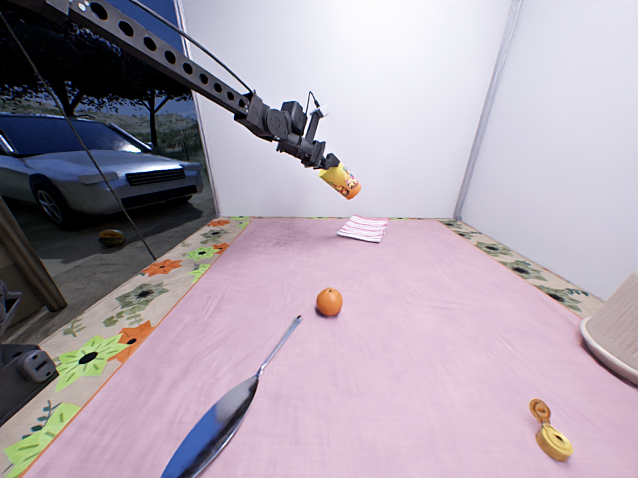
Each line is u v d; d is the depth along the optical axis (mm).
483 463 251
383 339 408
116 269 2060
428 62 815
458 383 334
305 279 585
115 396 316
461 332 424
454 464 251
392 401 311
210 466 248
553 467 249
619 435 277
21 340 1325
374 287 554
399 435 275
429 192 1016
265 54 815
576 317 462
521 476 242
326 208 1058
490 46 793
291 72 836
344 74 835
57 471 245
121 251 2392
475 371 352
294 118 573
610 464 252
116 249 2435
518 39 742
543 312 475
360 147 941
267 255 709
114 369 354
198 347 391
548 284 570
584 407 305
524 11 722
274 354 372
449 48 797
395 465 249
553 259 621
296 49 807
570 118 584
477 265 655
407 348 390
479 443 268
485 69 821
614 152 496
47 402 310
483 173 891
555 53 624
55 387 329
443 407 304
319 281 577
